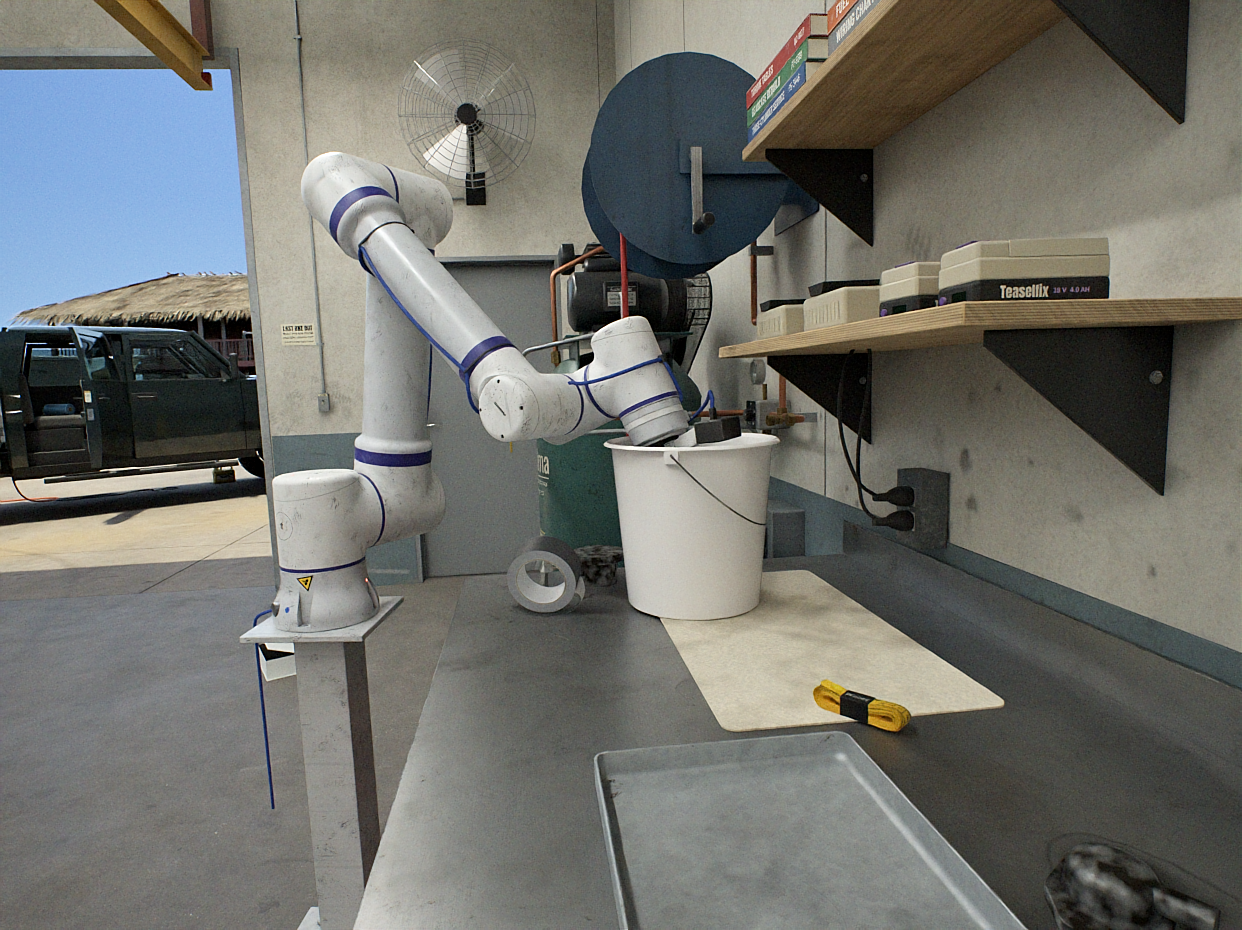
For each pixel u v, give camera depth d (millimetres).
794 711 739
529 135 4238
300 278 4193
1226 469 621
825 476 1484
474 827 567
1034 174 840
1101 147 740
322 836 1362
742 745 633
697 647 925
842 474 1405
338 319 4242
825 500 1483
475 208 4253
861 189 1222
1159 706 687
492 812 586
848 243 1332
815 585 1179
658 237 1442
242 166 4078
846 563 1320
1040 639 850
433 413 4472
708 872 500
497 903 482
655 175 1427
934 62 880
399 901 486
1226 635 628
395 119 4148
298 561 1268
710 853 520
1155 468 679
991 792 588
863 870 496
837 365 1253
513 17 4152
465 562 4602
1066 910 443
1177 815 546
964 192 975
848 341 786
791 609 1062
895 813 552
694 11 2366
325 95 4092
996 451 934
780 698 770
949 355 1029
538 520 4621
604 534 1910
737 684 809
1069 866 458
